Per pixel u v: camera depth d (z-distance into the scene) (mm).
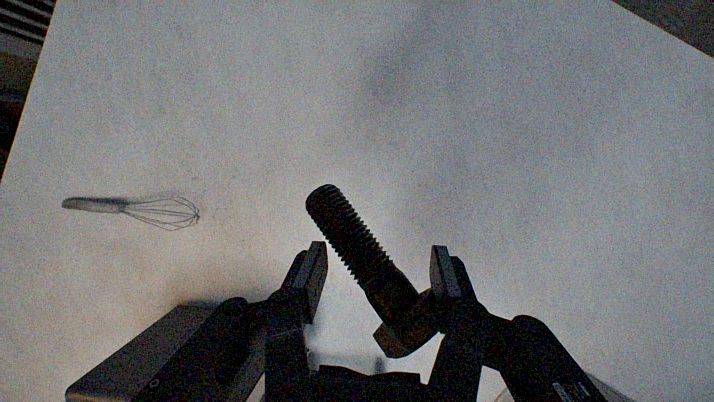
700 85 363
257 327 104
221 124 450
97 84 466
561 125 390
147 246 501
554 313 430
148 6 436
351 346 481
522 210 413
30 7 916
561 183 401
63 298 541
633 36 364
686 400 425
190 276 499
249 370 351
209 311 472
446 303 109
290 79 426
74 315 544
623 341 424
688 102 368
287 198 455
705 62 359
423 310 125
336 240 145
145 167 478
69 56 465
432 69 400
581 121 386
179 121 458
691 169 379
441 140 413
